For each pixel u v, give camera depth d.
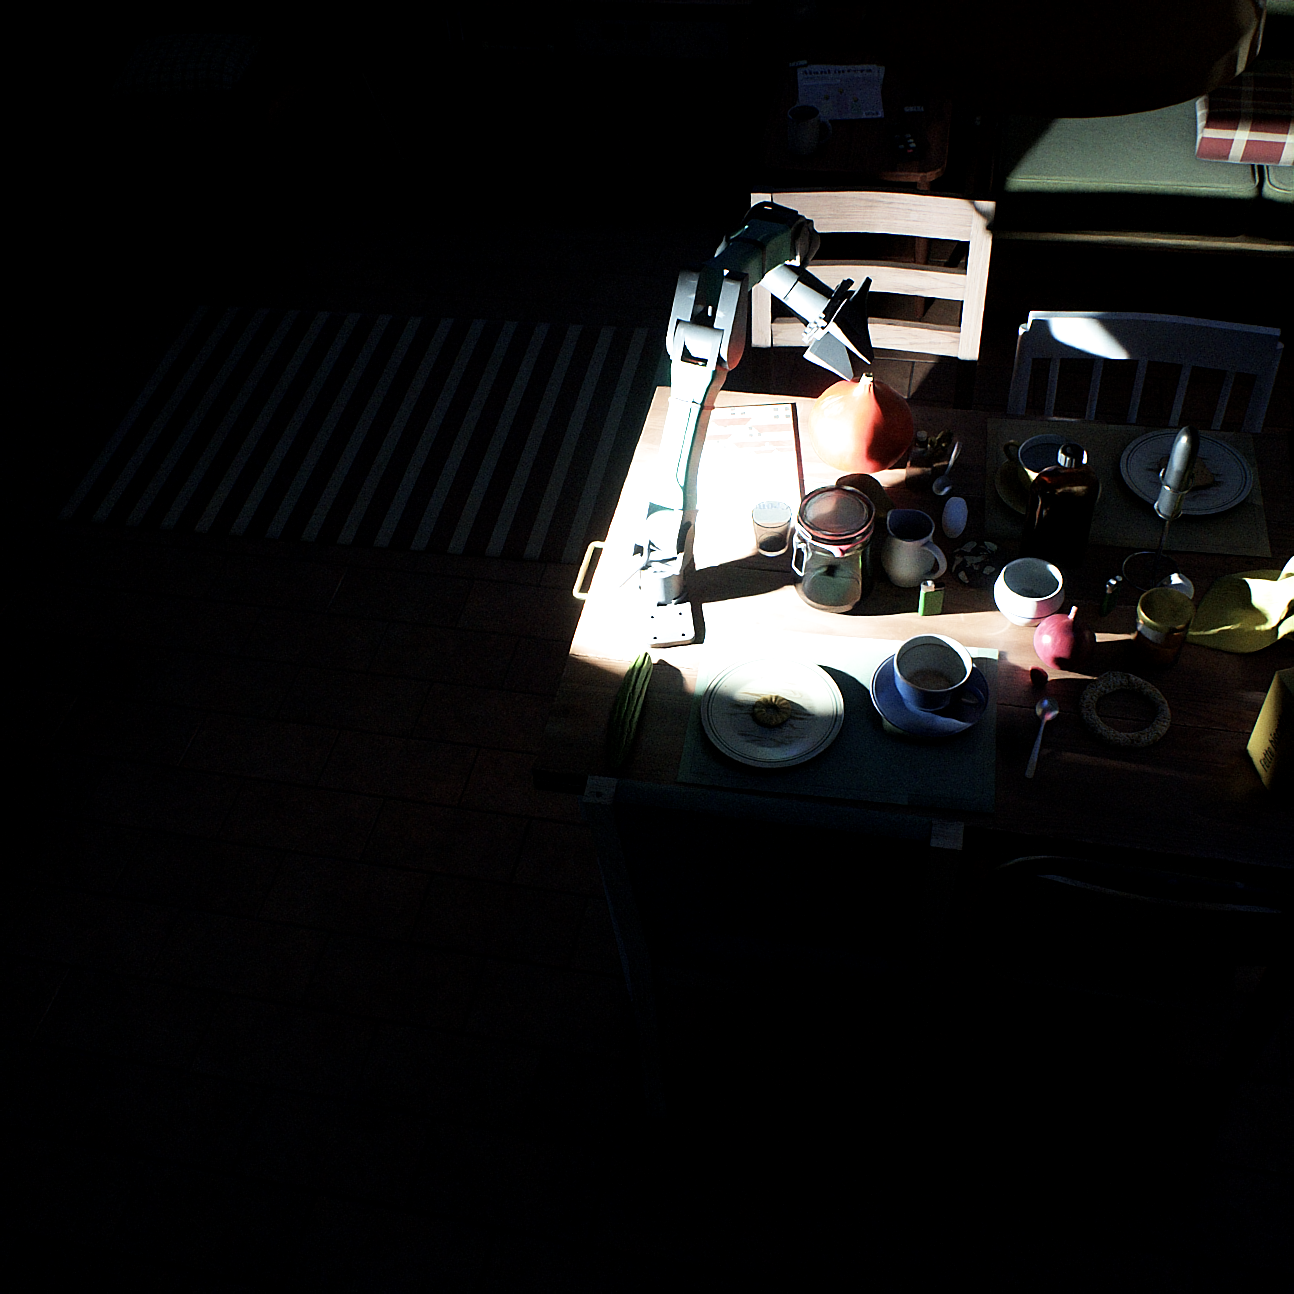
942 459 2.148
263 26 4.014
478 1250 2.136
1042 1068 2.265
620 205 4.069
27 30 4.469
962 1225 2.110
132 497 3.363
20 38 4.441
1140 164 3.232
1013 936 1.924
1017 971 1.889
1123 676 1.821
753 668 1.869
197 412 3.568
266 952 2.510
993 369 3.466
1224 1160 2.147
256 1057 2.375
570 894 2.548
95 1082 2.368
